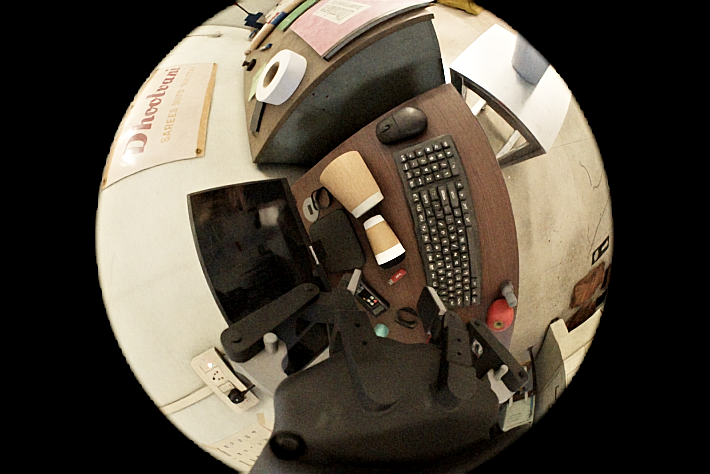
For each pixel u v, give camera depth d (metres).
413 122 0.225
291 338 0.061
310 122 0.366
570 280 0.320
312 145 0.493
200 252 0.171
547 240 0.488
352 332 0.050
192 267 0.237
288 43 0.206
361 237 0.396
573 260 0.305
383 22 0.096
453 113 0.202
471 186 0.231
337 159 0.265
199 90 0.211
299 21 0.137
